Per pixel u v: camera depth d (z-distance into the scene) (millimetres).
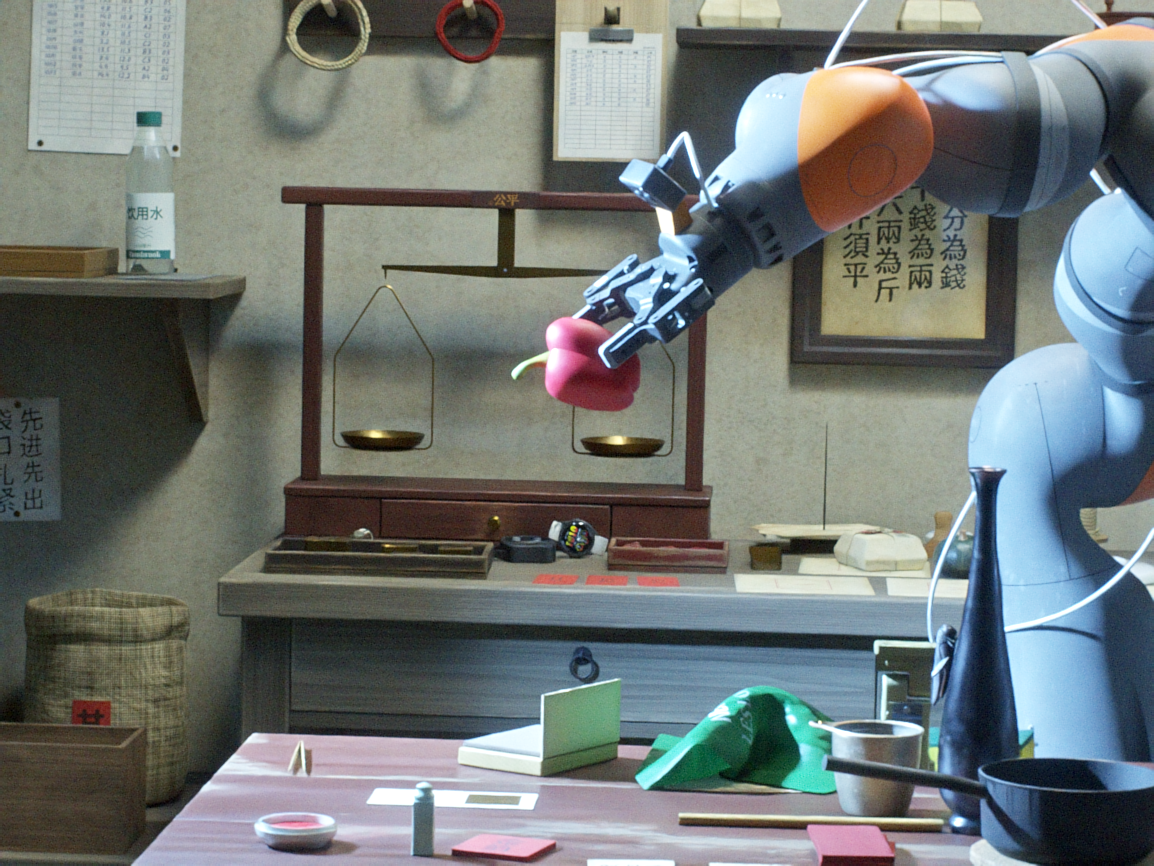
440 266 4380
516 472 4519
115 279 4272
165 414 4543
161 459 4548
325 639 3977
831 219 2889
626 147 4414
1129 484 3390
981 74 2980
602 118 4414
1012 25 4430
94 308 4537
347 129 4497
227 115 4505
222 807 2674
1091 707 3366
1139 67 3087
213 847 2519
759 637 3944
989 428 3393
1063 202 4444
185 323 4341
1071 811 2440
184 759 4440
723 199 2871
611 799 2743
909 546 4178
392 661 3974
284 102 4499
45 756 4091
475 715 3973
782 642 3943
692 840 2584
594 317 2906
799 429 4490
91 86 4512
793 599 3911
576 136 4417
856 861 2471
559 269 4370
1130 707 3386
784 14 4448
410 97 4488
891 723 2736
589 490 4356
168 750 4391
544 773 2835
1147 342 3257
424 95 4486
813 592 3949
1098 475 3373
